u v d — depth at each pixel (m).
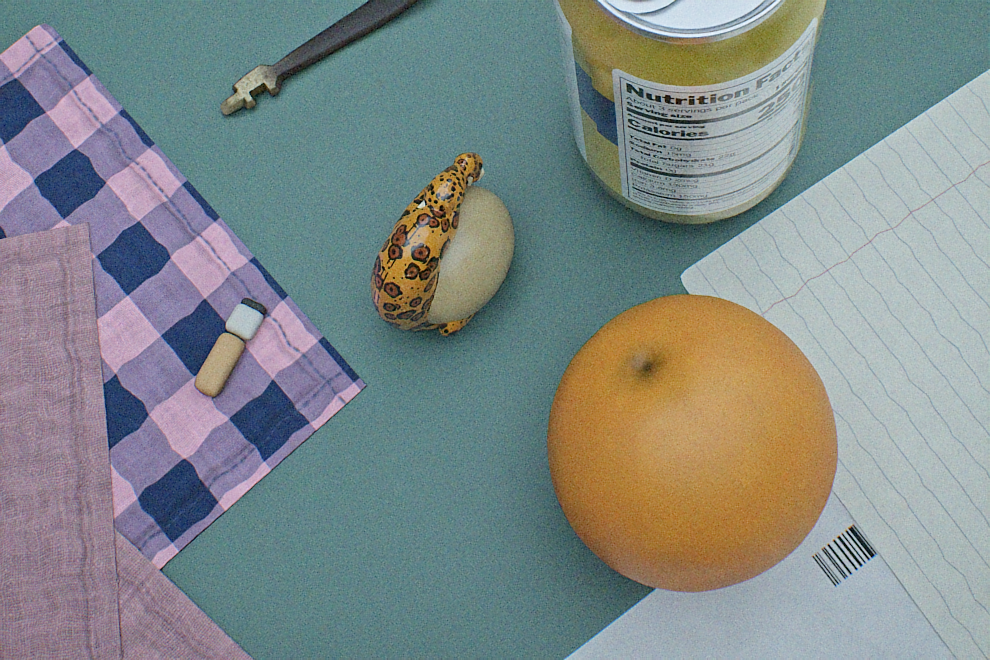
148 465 0.476
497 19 0.522
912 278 0.475
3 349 0.491
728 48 0.391
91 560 0.464
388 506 0.466
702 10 0.391
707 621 0.444
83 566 0.464
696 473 0.396
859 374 0.466
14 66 0.532
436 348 0.482
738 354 0.407
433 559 0.459
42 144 0.520
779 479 0.400
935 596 0.440
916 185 0.486
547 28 0.519
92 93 0.526
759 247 0.483
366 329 0.487
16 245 0.505
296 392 0.480
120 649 0.454
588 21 0.400
